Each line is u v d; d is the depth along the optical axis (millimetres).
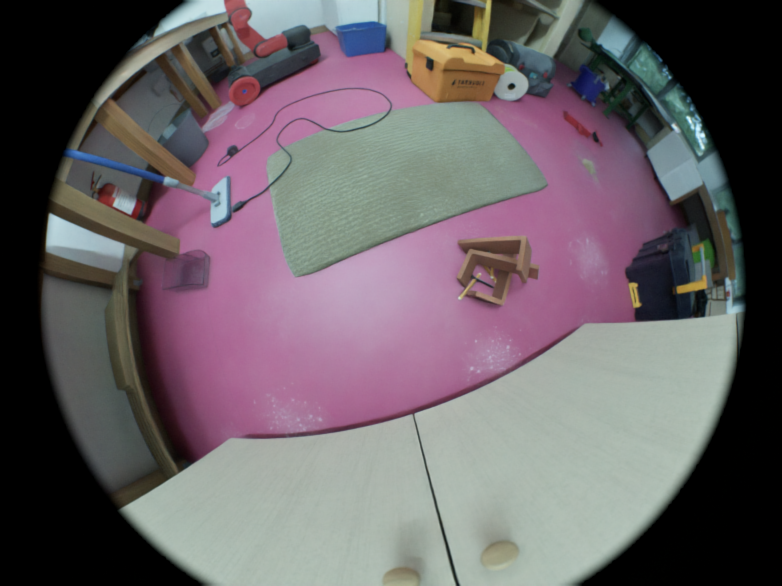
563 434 165
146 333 512
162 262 562
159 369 492
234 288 549
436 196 583
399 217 572
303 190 586
